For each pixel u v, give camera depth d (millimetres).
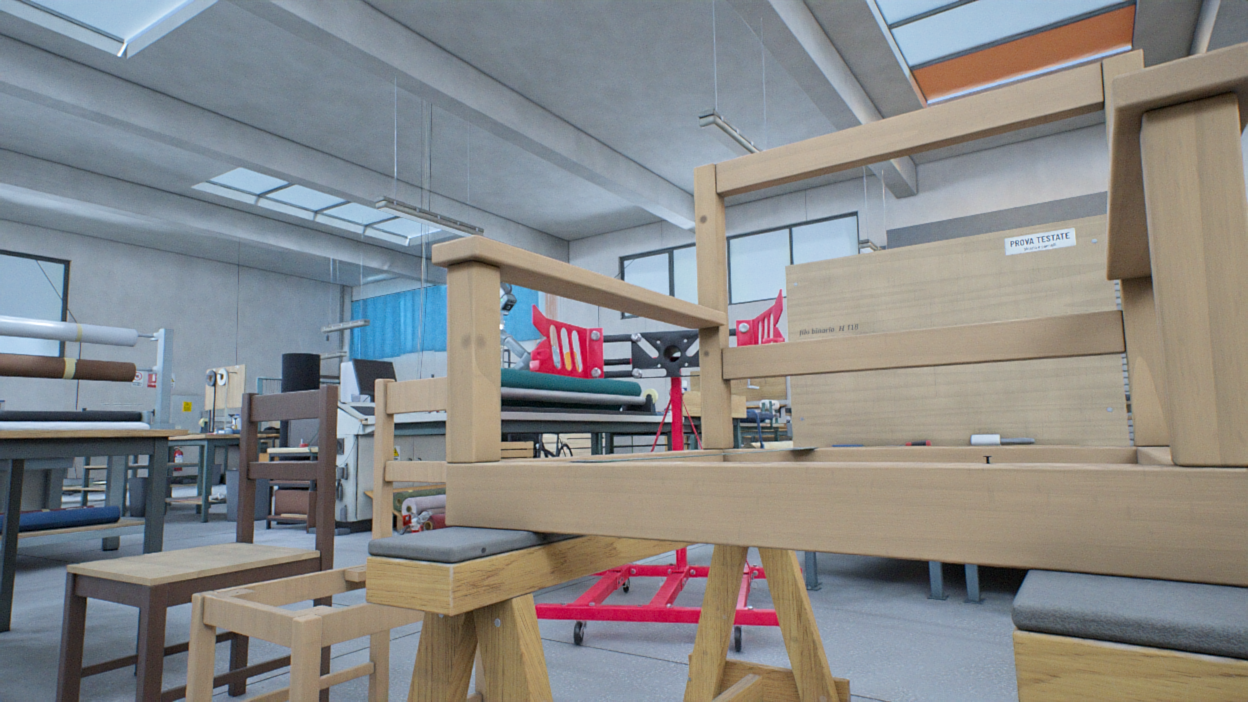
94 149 9381
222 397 7946
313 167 9367
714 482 620
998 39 7524
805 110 8566
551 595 3289
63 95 7174
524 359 4275
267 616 1300
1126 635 368
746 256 11884
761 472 596
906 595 3165
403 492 5676
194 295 14498
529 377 3529
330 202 12027
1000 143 9725
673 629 2665
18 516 3018
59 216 12022
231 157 8538
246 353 15273
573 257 13794
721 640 1332
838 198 10988
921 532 525
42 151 9441
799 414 3416
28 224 12402
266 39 6898
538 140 8218
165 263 14104
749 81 7837
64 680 1762
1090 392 2790
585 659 2327
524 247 12772
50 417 4610
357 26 6240
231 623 1378
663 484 647
